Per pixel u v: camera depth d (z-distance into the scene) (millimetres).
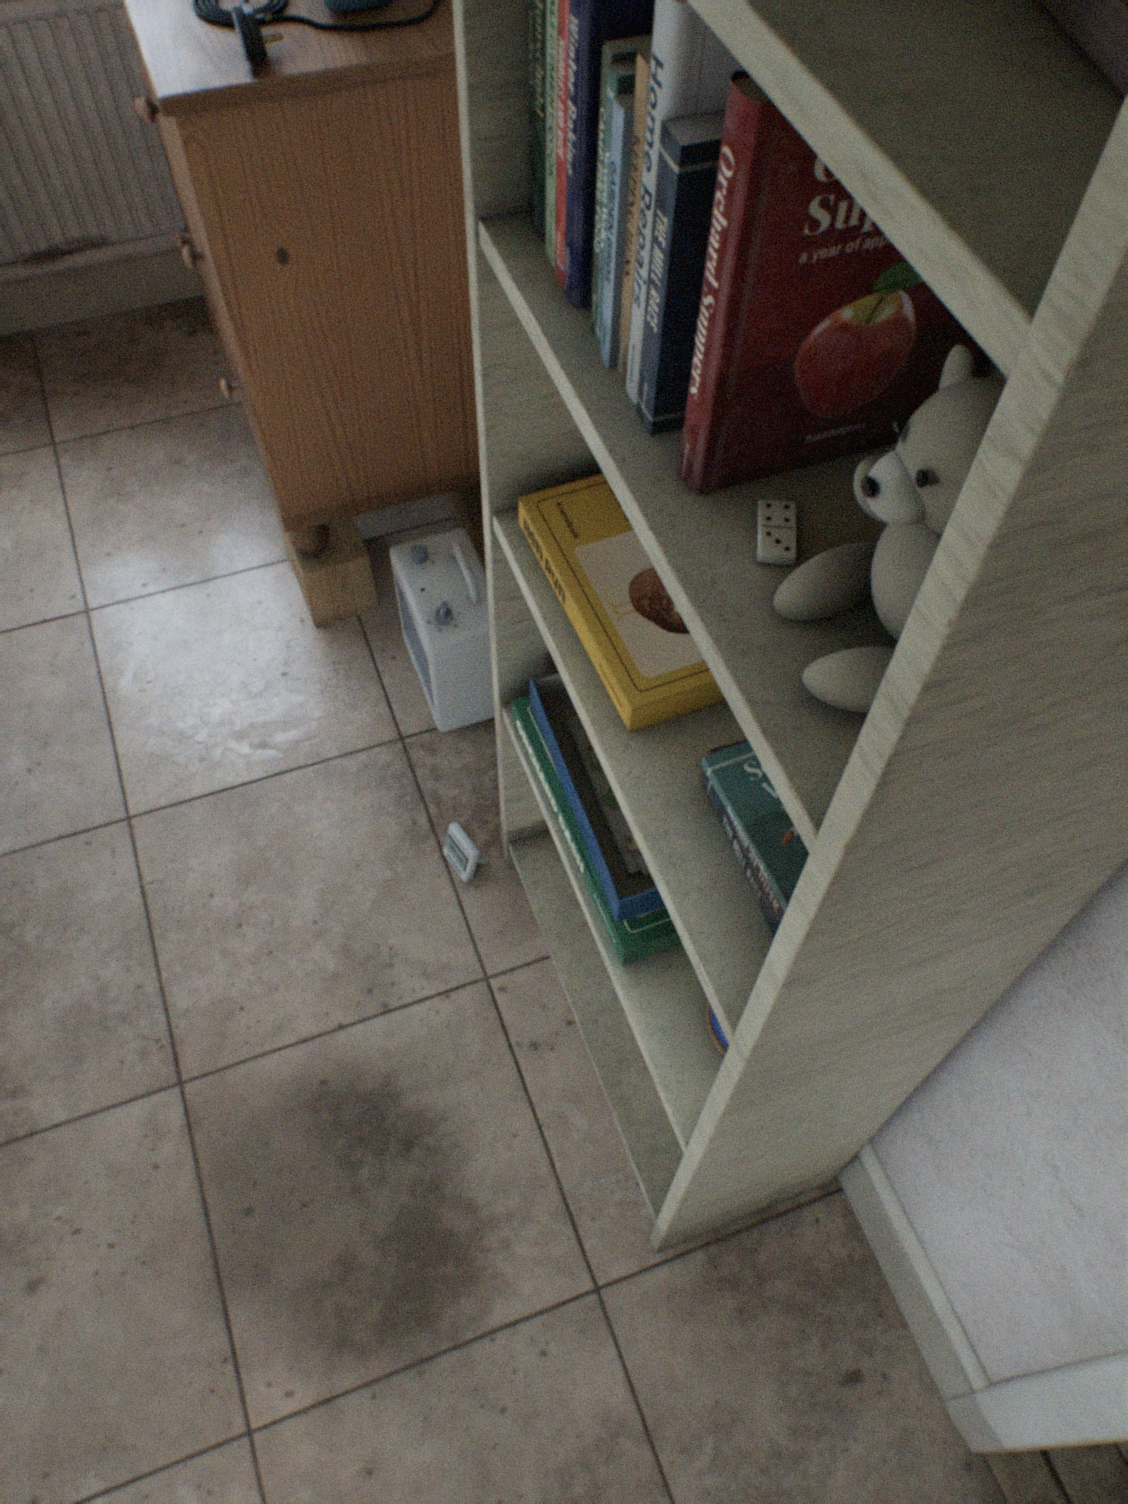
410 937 1767
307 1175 1577
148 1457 1398
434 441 1852
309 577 1973
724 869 961
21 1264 1509
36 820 1859
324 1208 1555
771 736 649
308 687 2013
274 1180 1573
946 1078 1217
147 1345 1462
